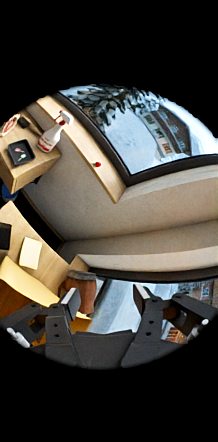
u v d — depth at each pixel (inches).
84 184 24.71
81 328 5.43
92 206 28.69
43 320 2.07
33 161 15.21
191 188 14.47
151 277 24.14
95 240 37.45
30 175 17.72
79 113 16.52
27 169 14.40
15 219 12.24
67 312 2.65
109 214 28.17
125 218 26.84
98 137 21.40
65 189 28.26
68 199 30.59
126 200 23.21
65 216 37.23
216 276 12.32
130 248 25.62
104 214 28.91
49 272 15.06
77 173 23.16
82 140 18.63
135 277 26.96
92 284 14.83
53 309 2.30
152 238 23.81
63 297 3.44
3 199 30.98
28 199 40.25
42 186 31.27
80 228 38.30
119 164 25.22
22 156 12.97
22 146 12.68
